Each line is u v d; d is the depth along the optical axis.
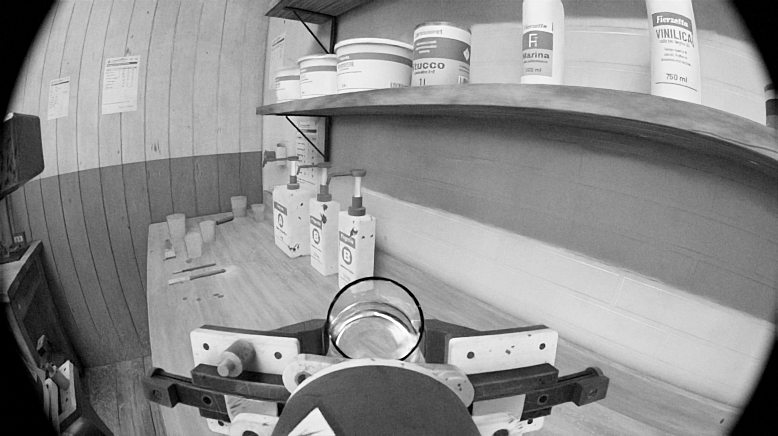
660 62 0.248
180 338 0.586
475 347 0.100
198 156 1.476
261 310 0.757
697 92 0.223
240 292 0.828
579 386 0.089
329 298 0.854
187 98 1.345
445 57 0.489
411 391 0.060
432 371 0.081
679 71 0.227
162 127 1.294
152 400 0.077
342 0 0.823
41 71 0.654
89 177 1.058
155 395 0.077
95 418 0.095
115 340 1.264
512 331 0.107
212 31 1.314
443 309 0.766
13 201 0.679
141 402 1.080
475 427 0.059
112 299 1.243
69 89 0.842
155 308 0.670
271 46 1.489
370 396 0.056
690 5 0.190
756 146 0.130
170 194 1.412
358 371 0.068
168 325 0.619
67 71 0.796
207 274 0.885
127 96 1.108
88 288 1.124
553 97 0.294
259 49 1.531
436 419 0.051
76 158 0.978
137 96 1.149
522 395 0.090
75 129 0.936
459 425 0.052
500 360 0.100
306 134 1.256
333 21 0.983
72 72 0.823
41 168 0.059
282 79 0.894
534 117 0.423
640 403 0.391
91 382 1.021
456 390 0.077
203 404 0.083
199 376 0.086
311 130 1.218
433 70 0.499
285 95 0.907
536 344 0.102
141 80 1.137
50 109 0.781
